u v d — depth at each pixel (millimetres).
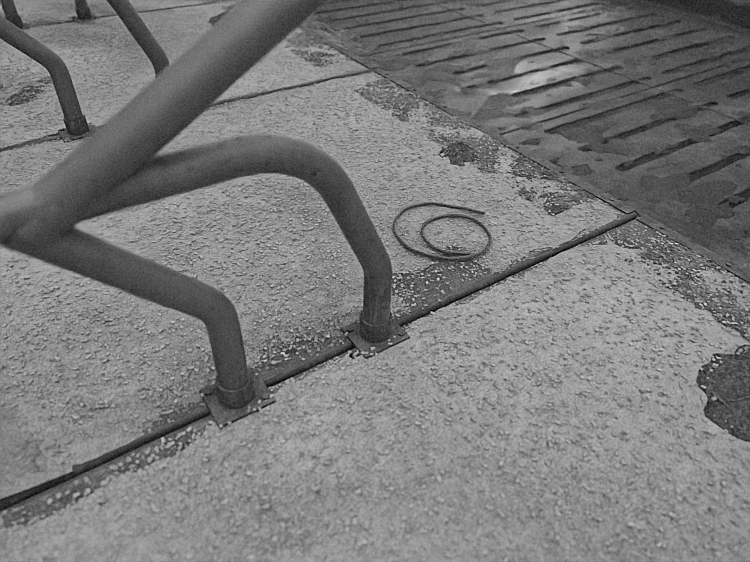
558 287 1205
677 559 773
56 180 595
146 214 1382
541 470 871
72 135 1682
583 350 1066
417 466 872
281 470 863
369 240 896
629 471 873
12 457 863
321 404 958
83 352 1034
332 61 2210
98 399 955
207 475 853
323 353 1052
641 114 2438
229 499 826
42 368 1004
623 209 1446
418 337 1083
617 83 2708
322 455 884
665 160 2122
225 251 1275
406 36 3181
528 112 2424
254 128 1757
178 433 911
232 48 608
